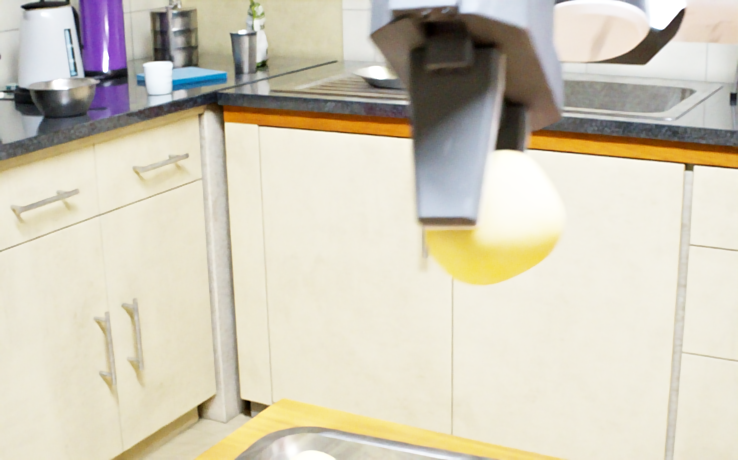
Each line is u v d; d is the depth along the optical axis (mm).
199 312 2674
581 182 2177
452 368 2444
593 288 2223
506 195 364
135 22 3145
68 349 2274
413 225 2389
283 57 3122
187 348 2647
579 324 2259
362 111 2350
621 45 669
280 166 2519
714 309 2109
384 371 2526
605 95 2551
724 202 2046
